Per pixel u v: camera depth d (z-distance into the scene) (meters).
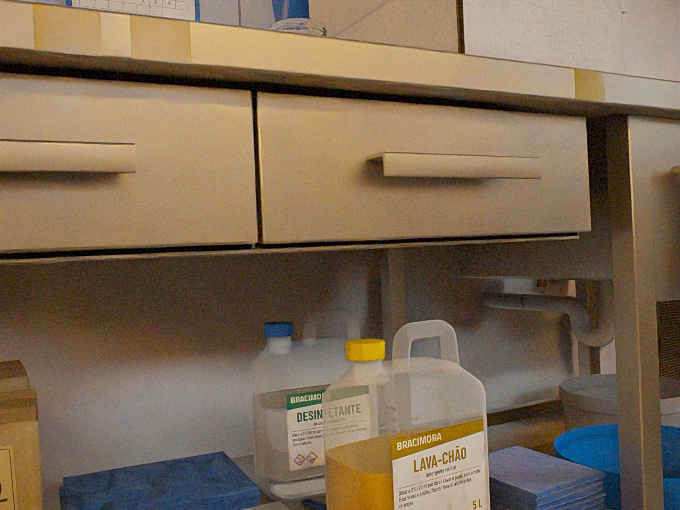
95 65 0.518
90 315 1.154
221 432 1.259
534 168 0.711
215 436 1.254
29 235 0.512
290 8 1.220
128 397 1.181
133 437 1.184
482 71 0.675
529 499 0.809
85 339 1.150
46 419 1.118
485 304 1.524
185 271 1.233
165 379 1.212
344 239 0.641
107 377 1.165
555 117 0.773
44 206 0.518
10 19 0.474
